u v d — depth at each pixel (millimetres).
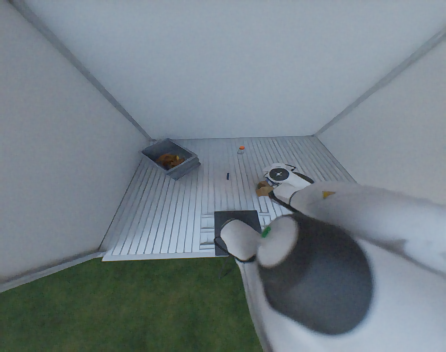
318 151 1086
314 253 76
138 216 744
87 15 444
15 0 396
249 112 908
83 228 576
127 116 880
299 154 1064
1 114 372
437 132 548
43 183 453
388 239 102
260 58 587
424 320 55
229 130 1103
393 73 655
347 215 129
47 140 470
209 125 1031
